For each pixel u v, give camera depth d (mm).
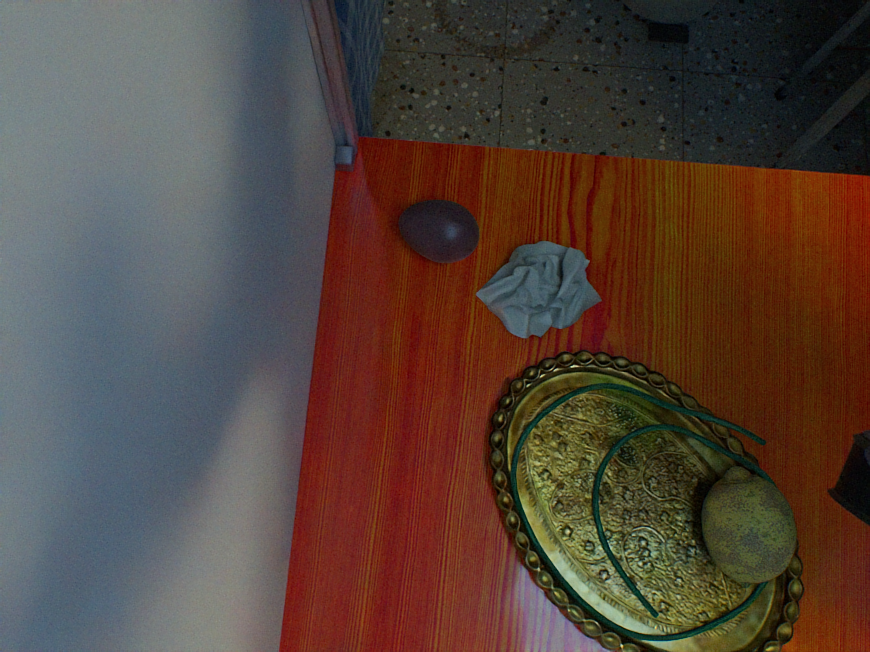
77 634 263
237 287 433
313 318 700
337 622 664
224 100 381
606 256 744
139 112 280
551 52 1682
